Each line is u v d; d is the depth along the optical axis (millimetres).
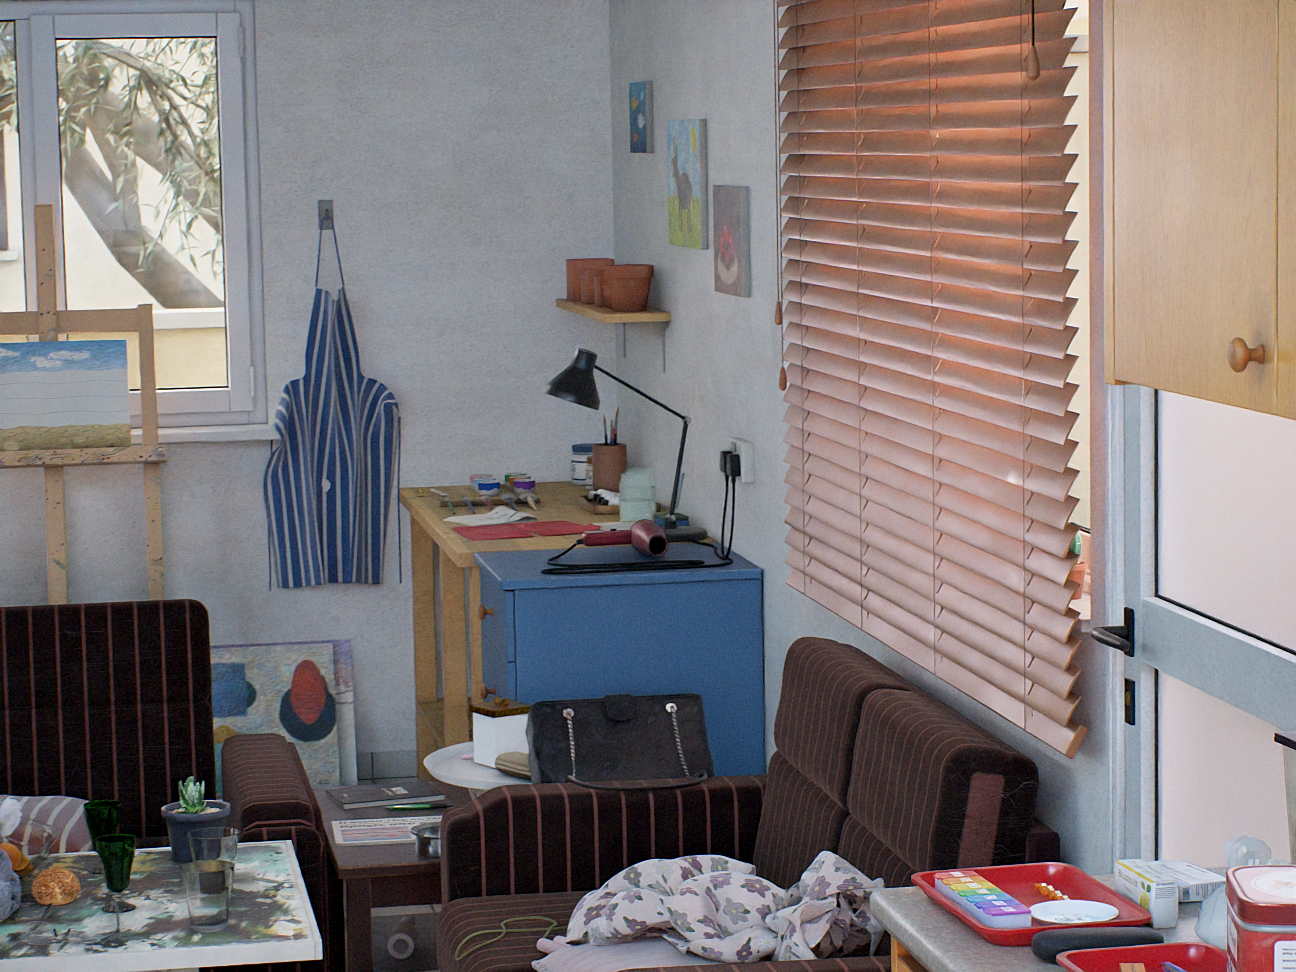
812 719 5403
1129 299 3270
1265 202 2884
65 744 6247
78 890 5153
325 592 8488
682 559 6930
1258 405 2921
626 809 5697
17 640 6245
